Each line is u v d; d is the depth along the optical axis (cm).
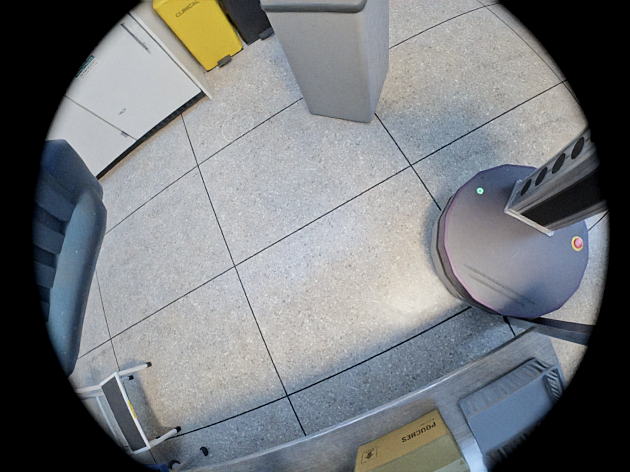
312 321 114.0
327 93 111.5
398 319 105.9
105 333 141.2
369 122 123.5
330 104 118.9
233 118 146.2
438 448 60.2
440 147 115.0
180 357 126.0
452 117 116.2
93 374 138.8
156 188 150.7
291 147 133.2
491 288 77.0
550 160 61.3
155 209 147.7
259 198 132.0
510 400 70.3
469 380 75.1
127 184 158.2
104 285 147.8
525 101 109.0
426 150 116.3
